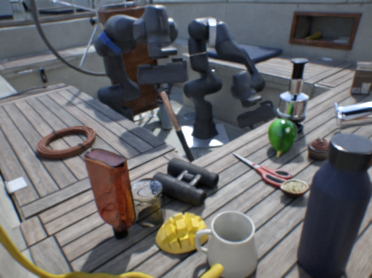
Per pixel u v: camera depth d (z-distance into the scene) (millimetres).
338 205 419
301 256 525
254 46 2008
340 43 1715
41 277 467
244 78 1366
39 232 652
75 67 1962
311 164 821
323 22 1951
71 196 760
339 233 444
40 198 761
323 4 1734
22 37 2402
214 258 521
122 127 1108
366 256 548
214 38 1439
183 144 1121
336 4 1680
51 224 672
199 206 679
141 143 987
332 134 961
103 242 617
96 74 2074
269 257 558
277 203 687
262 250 572
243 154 885
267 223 633
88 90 2553
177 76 1044
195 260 561
